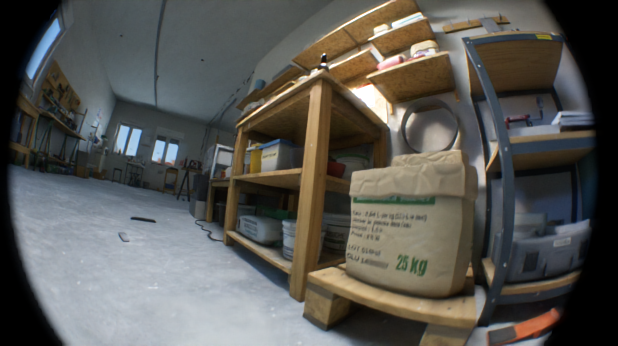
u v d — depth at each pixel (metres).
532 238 0.171
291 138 1.301
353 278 0.392
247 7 1.853
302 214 0.550
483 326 0.173
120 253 0.418
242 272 0.658
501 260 0.217
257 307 0.416
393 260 0.321
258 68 3.055
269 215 1.056
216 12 1.863
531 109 0.320
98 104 2.672
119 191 2.128
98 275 0.221
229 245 1.014
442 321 0.168
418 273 0.272
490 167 0.451
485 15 0.414
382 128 0.938
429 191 0.290
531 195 0.324
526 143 0.207
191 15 1.806
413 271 0.281
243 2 1.751
